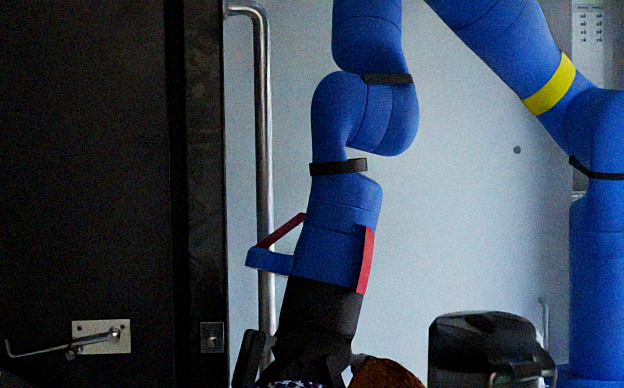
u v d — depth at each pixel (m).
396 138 1.743
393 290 2.630
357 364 1.765
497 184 2.626
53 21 1.820
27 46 1.820
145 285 1.856
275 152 2.594
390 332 2.636
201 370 1.870
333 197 1.725
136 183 1.844
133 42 1.828
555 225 2.639
